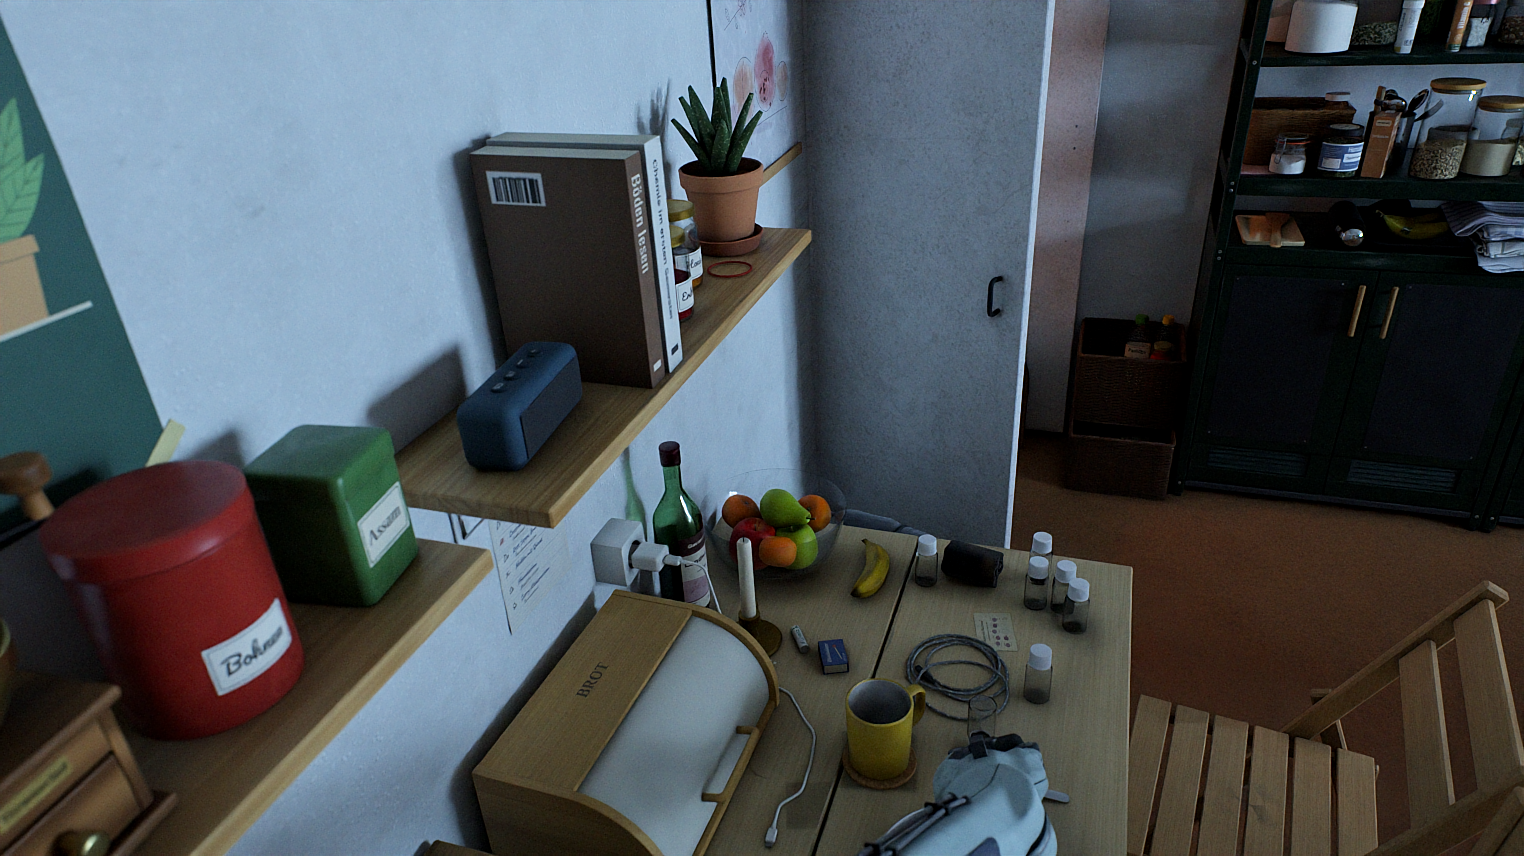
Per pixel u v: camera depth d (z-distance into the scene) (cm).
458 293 102.9
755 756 130.1
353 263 88.2
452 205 100.5
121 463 69.4
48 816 52.3
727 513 164.9
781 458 220.0
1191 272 314.6
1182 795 157.3
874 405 227.8
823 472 249.7
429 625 74.5
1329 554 282.6
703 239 142.8
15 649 52.0
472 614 111.8
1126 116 299.2
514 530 118.0
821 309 228.1
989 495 213.7
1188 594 270.1
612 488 141.7
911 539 170.8
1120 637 146.9
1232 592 270.0
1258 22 246.3
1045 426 347.0
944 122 186.4
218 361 76.0
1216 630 257.1
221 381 76.4
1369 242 264.8
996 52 173.7
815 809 125.4
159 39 68.8
